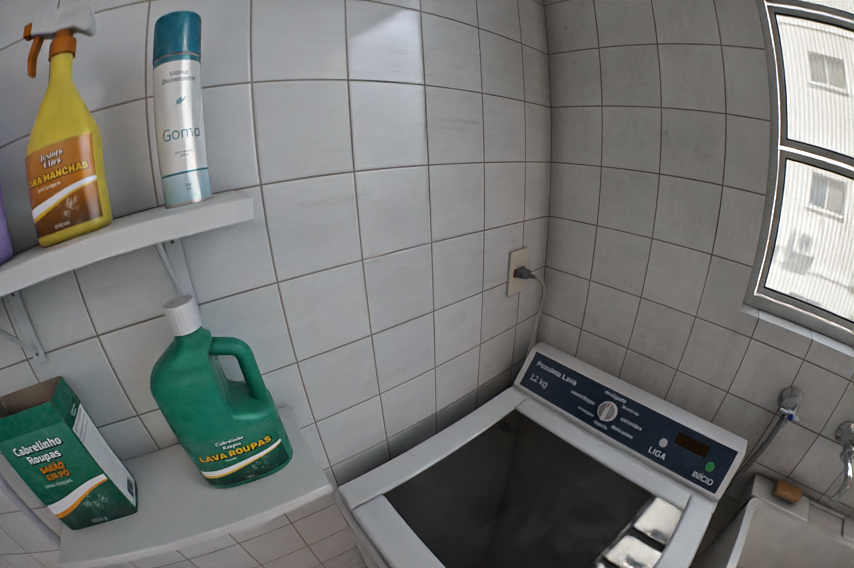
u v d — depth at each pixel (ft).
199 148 0.895
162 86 0.732
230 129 1.208
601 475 1.937
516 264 2.646
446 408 2.697
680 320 1.971
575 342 2.880
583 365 2.444
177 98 0.771
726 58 1.136
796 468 1.040
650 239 2.063
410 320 2.156
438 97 1.786
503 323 2.822
